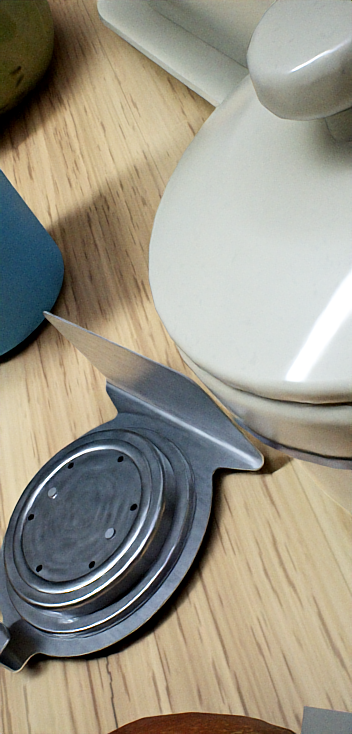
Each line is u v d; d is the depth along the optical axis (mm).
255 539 212
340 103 134
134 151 333
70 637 219
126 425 250
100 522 224
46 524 234
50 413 276
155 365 208
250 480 222
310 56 132
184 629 209
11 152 382
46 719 216
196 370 157
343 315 133
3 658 226
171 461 231
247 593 205
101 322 288
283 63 134
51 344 295
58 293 303
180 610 212
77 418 268
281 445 154
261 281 144
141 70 362
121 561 214
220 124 175
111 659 215
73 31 414
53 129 374
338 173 144
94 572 216
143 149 330
